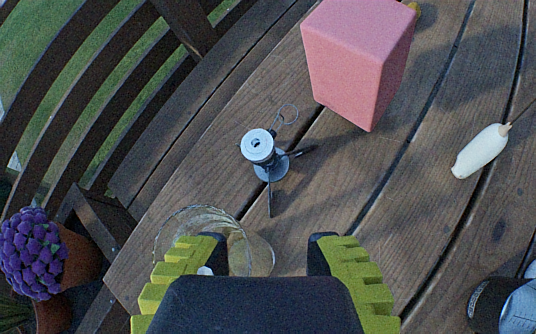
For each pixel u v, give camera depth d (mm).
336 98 295
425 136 352
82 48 1810
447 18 393
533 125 309
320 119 392
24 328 573
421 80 374
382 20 208
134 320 66
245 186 389
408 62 387
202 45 886
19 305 555
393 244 325
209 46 914
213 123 428
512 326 211
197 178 408
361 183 356
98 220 725
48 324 587
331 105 317
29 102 593
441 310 283
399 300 302
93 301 659
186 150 788
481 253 289
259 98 423
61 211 773
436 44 385
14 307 509
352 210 349
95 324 637
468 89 353
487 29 370
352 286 85
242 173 395
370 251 329
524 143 307
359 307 74
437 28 392
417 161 346
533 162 296
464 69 362
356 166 363
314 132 389
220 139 418
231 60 844
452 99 355
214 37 906
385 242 328
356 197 352
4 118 539
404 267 313
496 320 191
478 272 283
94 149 893
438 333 274
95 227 721
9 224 533
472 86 352
